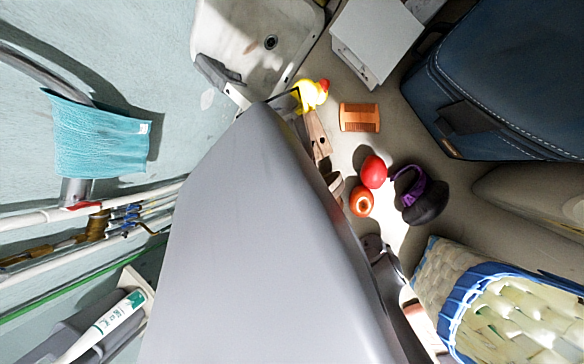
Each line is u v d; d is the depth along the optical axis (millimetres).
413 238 337
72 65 393
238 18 559
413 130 300
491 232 296
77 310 759
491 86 179
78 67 398
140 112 511
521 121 181
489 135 204
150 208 742
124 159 480
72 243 563
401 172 300
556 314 255
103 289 813
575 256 283
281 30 555
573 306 246
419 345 182
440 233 318
